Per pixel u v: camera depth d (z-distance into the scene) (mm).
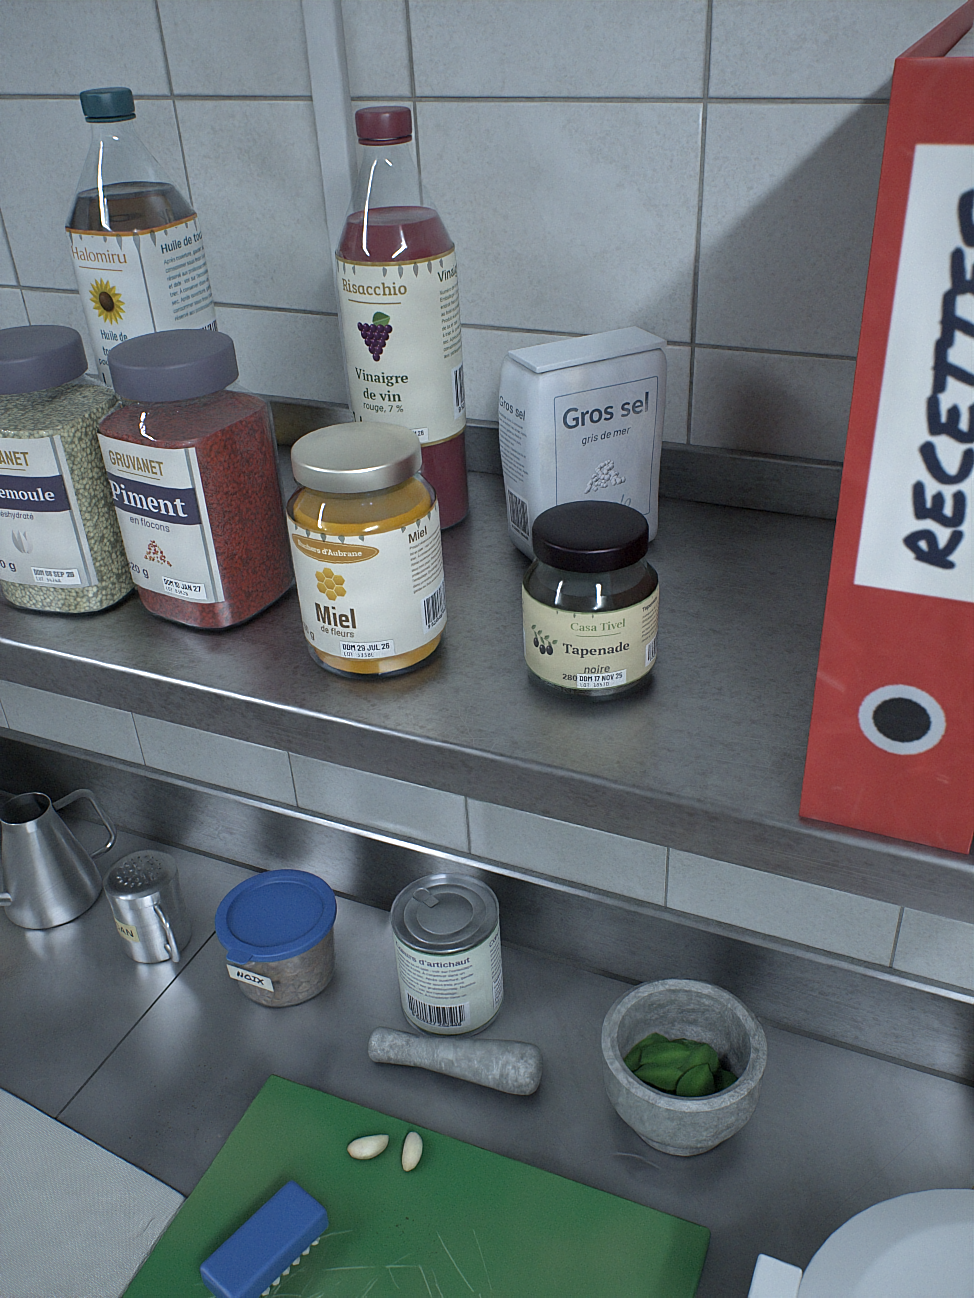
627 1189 943
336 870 1230
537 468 711
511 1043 1020
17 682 730
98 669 689
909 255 398
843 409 771
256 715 652
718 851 562
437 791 1124
